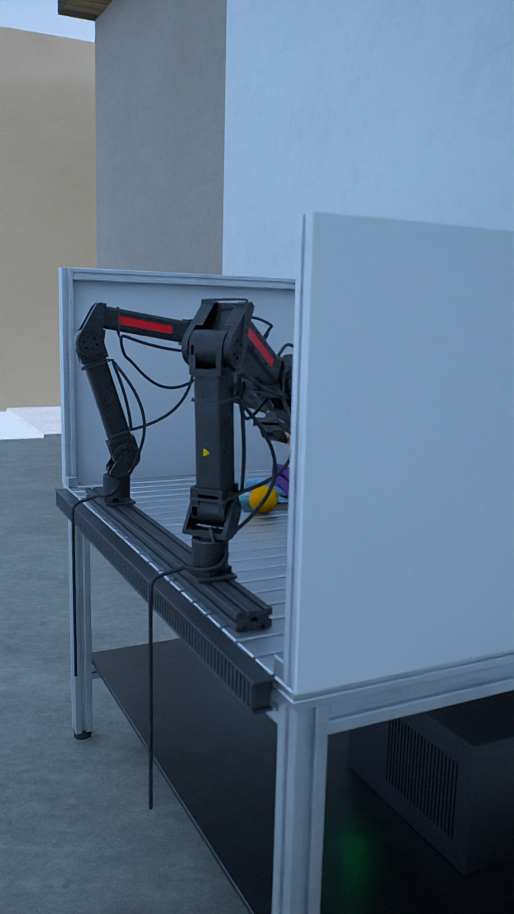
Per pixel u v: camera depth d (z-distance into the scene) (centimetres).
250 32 334.4
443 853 141.3
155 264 623.1
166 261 600.2
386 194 254.5
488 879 135.9
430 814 144.1
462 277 96.7
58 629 299.7
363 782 164.0
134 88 646.5
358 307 90.9
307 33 292.8
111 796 196.3
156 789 199.7
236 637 113.4
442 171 229.5
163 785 201.5
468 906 129.5
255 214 339.6
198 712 191.5
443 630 105.0
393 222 91.1
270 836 146.0
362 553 97.0
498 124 208.3
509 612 109.9
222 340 121.3
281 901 106.6
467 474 102.3
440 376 97.8
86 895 162.3
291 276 314.1
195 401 125.6
